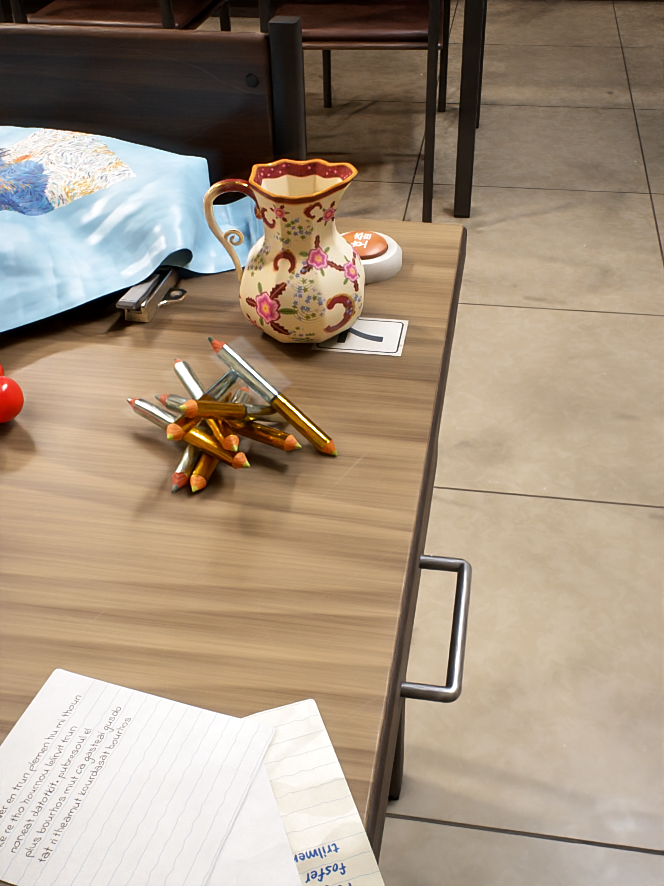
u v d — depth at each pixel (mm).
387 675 449
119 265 707
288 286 631
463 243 783
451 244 775
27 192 723
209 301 716
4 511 543
